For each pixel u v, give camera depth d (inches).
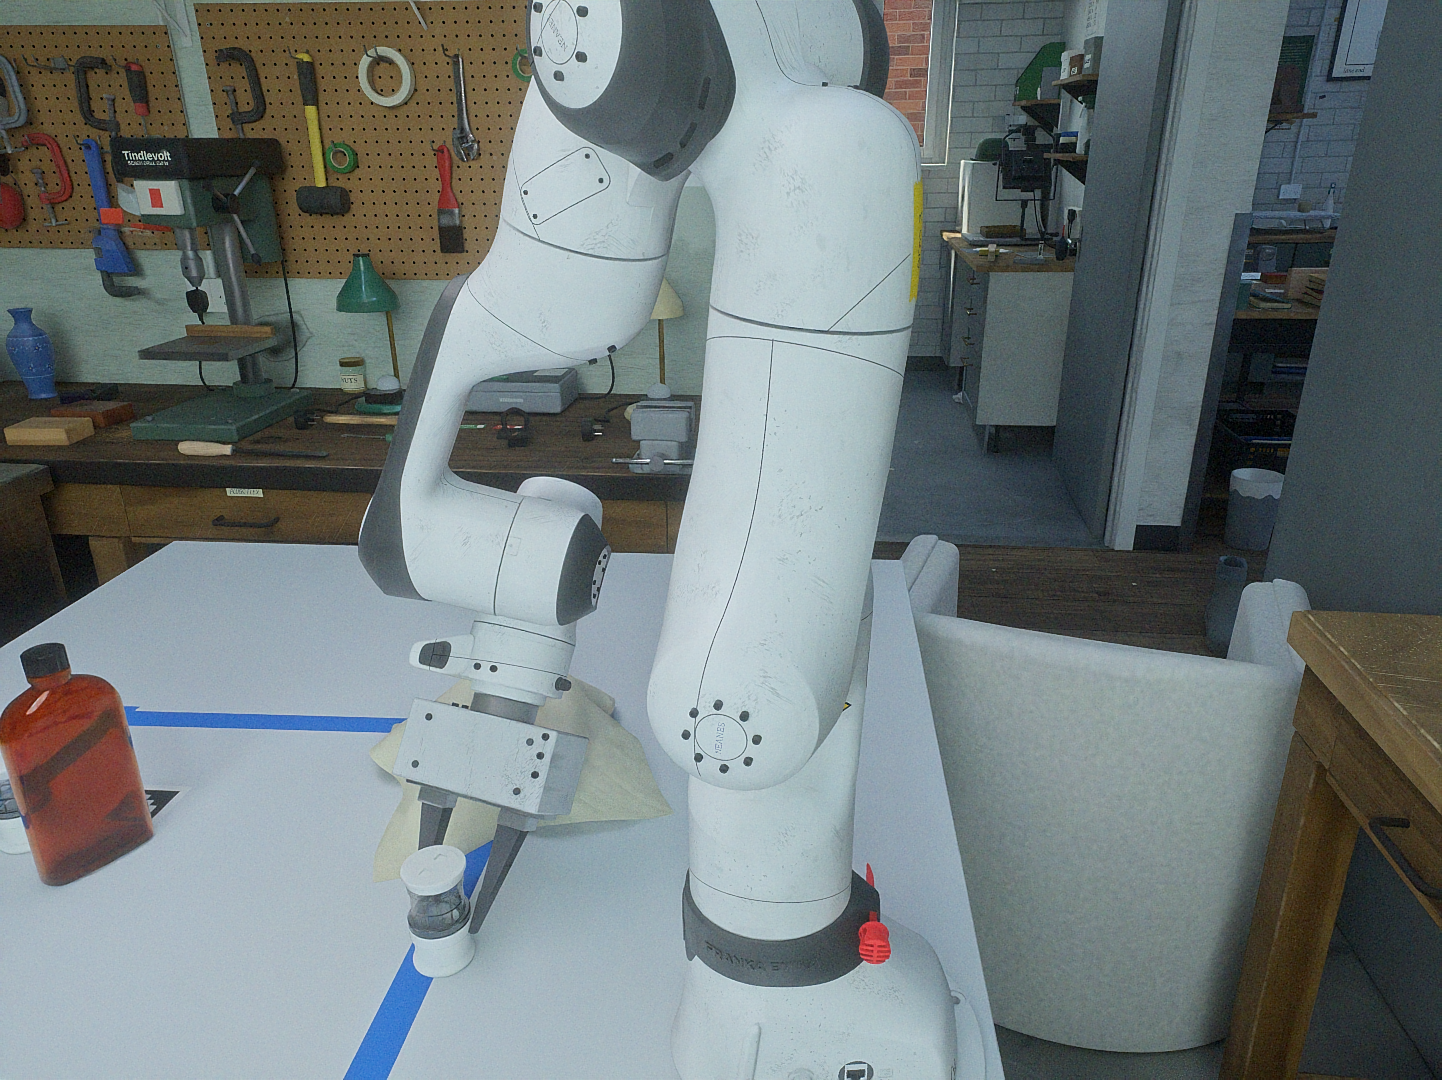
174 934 34.00
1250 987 57.61
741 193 20.01
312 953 33.09
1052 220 221.19
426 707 33.53
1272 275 171.53
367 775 42.21
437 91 87.04
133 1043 30.00
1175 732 60.03
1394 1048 70.11
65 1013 31.08
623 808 39.13
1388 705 42.78
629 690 48.43
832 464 21.00
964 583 141.73
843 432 20.83
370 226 91.85
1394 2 77.08
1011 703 62.60
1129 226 143.64
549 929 33.91
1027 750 63.10
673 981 31.79
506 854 32.28
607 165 23.50
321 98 88.33
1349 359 81.03
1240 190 133.68
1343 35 232.00
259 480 75.58
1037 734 62.42
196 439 81.12
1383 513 75.30
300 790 41.31
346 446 79.82
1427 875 41.18
